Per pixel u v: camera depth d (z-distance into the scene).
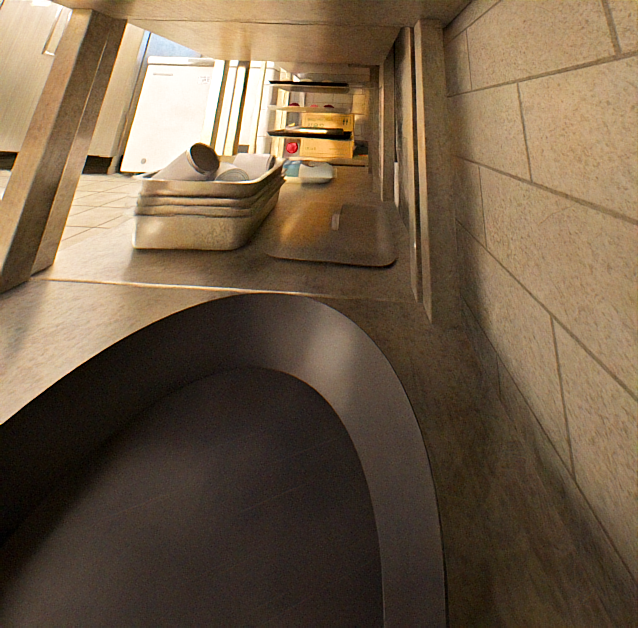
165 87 1.746
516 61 0.252
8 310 0.299
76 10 0.428
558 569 0.139
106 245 0.468
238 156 0.715
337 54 0.764
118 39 0.504
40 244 0.366
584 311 0.171
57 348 0.255
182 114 1.693
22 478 0.151
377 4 0.371
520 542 0.148
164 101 1.719
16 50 1.829
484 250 0.301
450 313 0.306
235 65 1.778
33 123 0.377
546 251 0.206
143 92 1.738
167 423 0.194
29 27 1.878
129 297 0.328
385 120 0.849
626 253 0.146
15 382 0.222
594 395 0.162
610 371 0.153
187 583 0.128
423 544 0.123
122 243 0.477
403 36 0.859
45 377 0.227
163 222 0.465
